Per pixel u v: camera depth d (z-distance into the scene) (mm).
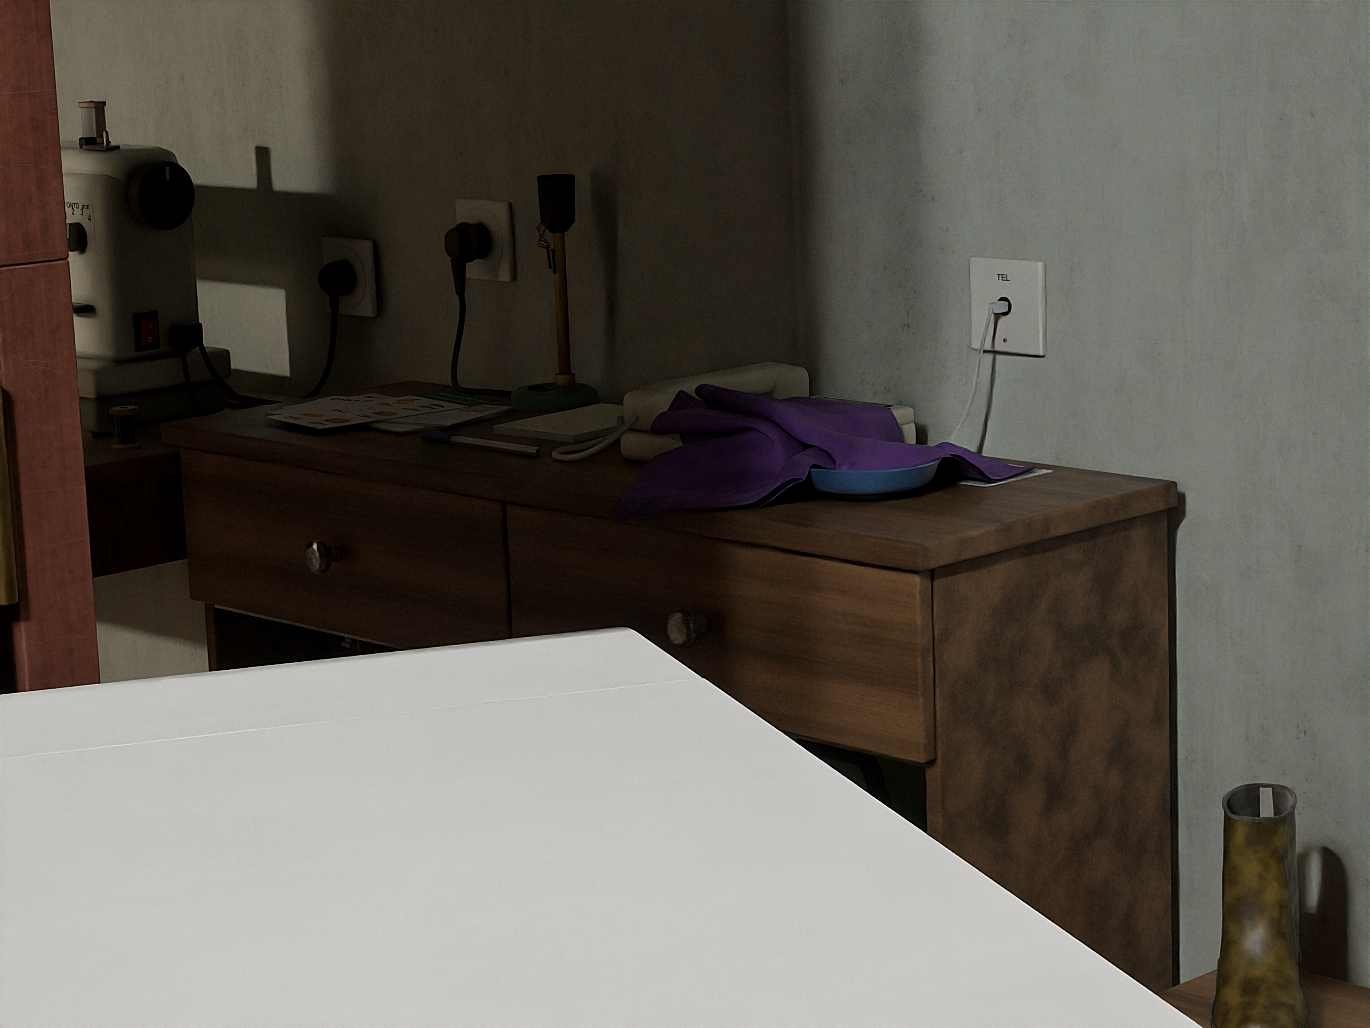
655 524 2717
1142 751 2746
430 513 2950
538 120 3265
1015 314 2843
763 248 3065
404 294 3464
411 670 872
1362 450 2615
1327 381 2628
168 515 3333
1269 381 2670
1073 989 607
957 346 2909
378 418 3150
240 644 3283
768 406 2790
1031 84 2800
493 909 667
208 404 3456
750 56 3038
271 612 3153
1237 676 2742
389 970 632
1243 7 2629
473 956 638
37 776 781
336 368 3570
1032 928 642
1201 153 2682
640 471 2856
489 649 892
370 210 3482
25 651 1488
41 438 1479
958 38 2851
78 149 3416
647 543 2746
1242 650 2734
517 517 2863
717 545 2684
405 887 684
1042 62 2788
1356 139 2572
